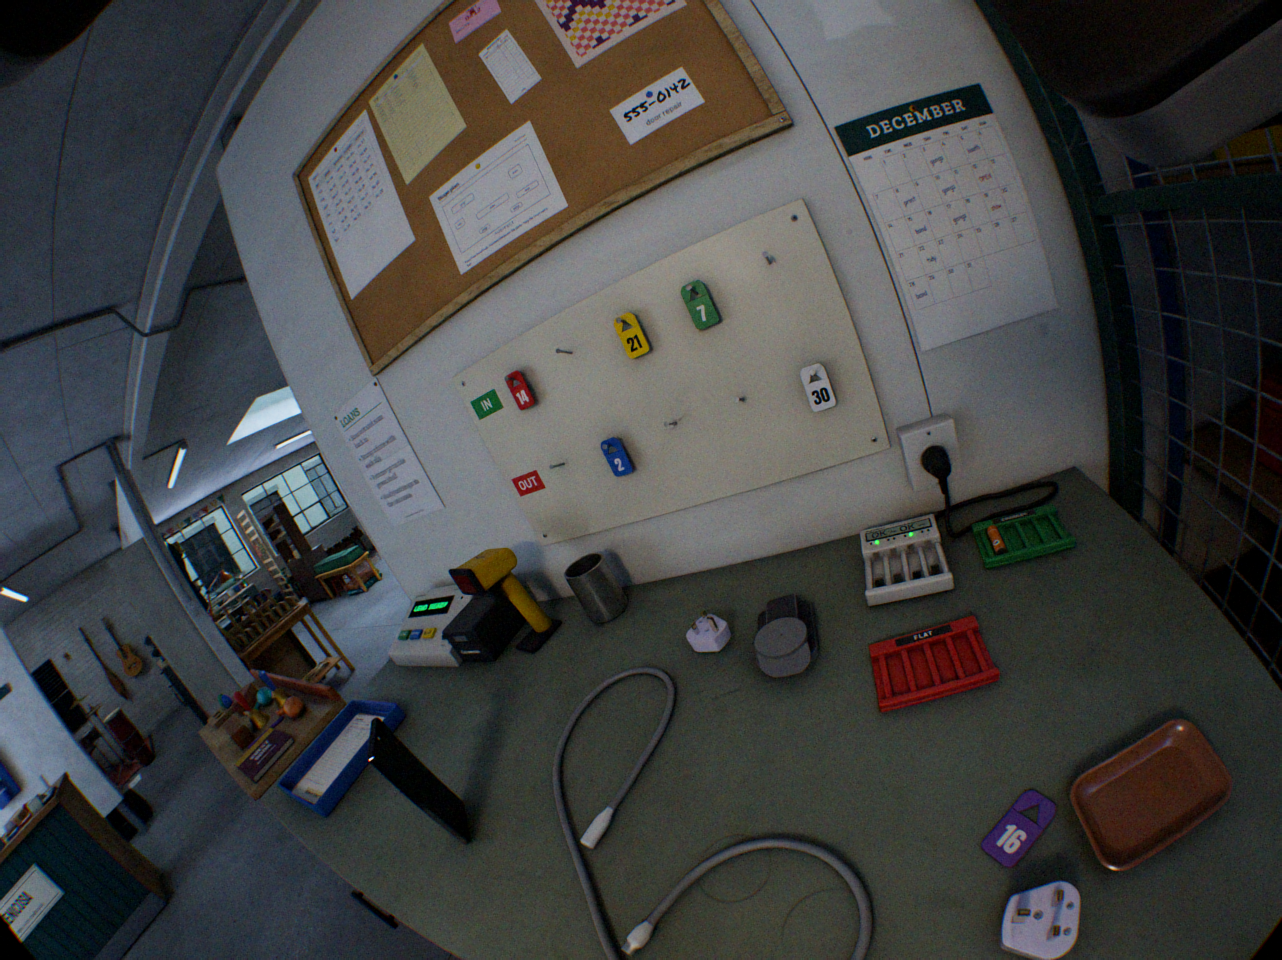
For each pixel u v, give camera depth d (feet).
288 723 2.762
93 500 7.015
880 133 1.312
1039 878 0.466
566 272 1.953
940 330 1.556
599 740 1.528
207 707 6.400
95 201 1.836
